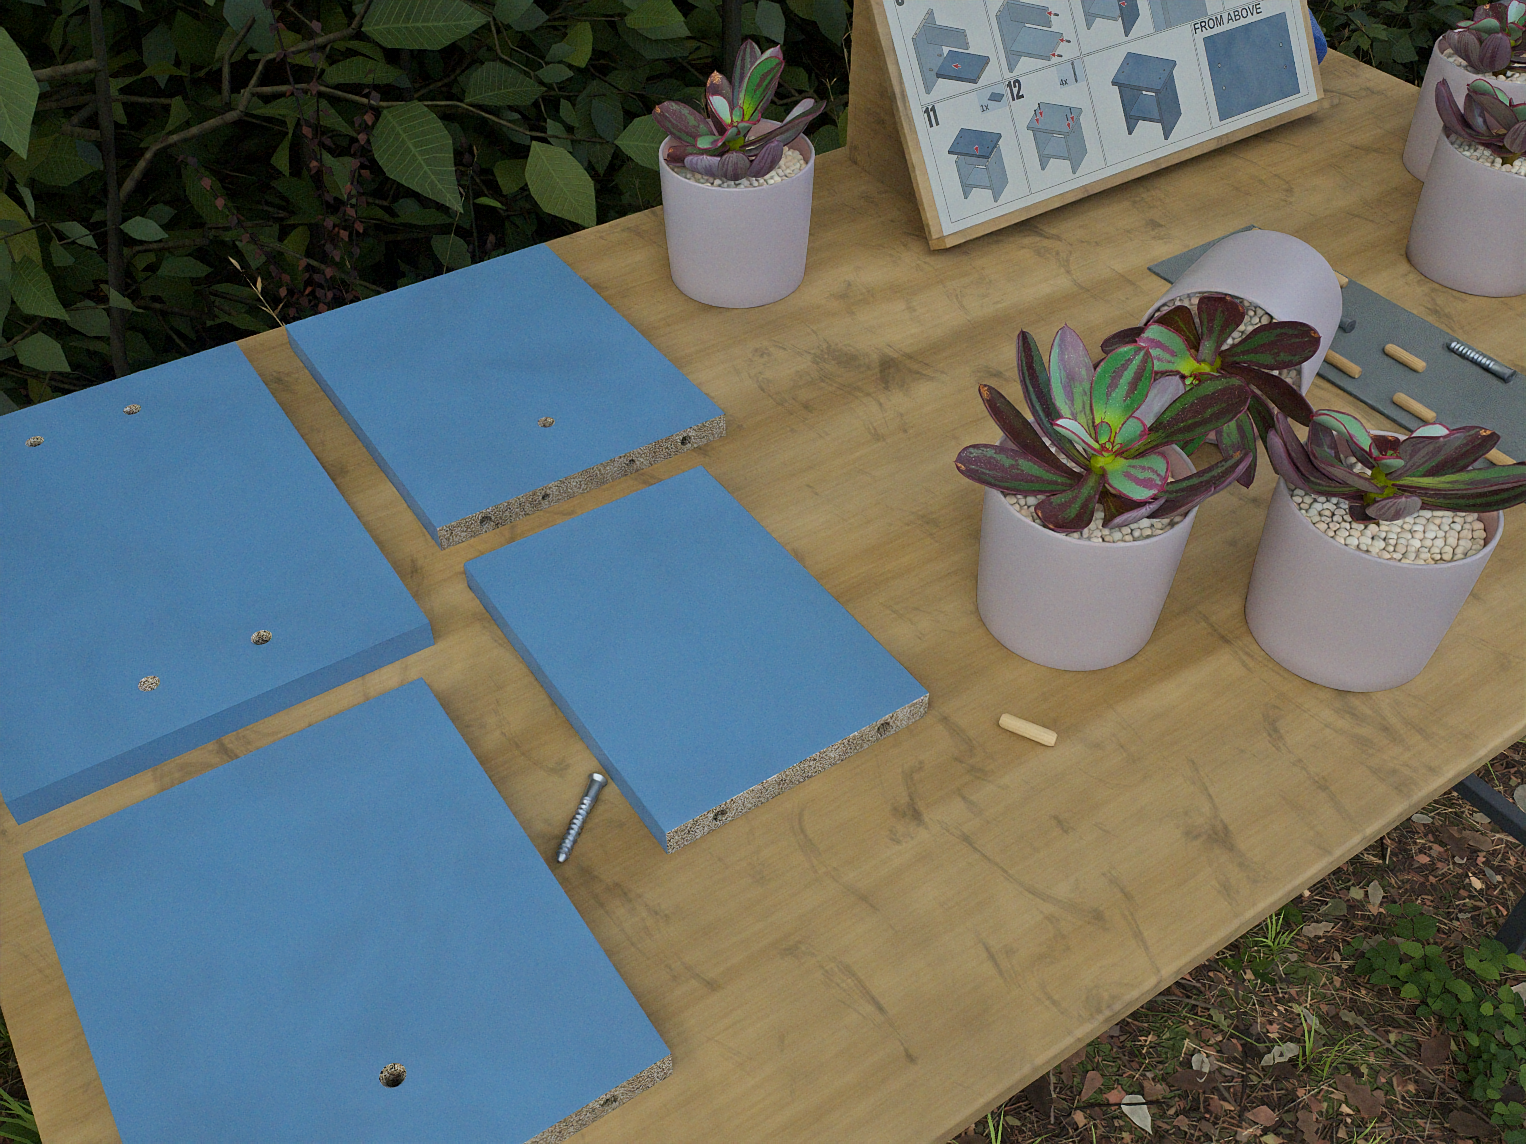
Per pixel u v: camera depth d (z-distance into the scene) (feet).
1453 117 3.231
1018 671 2.502
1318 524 2.368
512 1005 1.960
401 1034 1.928
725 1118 1.905
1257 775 2.335
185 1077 1.881
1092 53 3.622
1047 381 2.463
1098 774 2.335
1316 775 2.336
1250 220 3.656
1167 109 3.761
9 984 2.045
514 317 3.205
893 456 2.941
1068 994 2.042
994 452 2.389
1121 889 2.173
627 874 2.188
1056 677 2.492
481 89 4.269
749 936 2.109
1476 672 2.506
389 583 2.571
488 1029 1.934
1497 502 2.271
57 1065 1.955
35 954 2.080
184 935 2.038
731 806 2.235
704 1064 1.961
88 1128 1.890
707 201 3.141
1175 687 2.476
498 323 3.187
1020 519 2.318
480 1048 1.913
